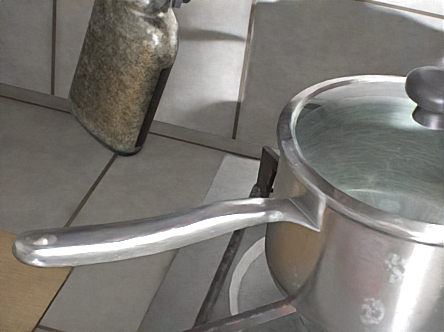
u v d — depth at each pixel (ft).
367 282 1.788
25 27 3.243
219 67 3.130
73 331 2.421
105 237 1.594
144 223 1.654
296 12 2.961
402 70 2.970
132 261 2.672
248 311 1.933
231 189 2.530
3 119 3.194
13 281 2.527
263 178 2.479
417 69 1.868
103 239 1.589
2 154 3.026
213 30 3.066
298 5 2.947
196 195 2.967
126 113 2.676
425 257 1.725
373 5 2.885
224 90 3.170
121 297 2.545
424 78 1.832
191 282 2.205
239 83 3.142
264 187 2.484
